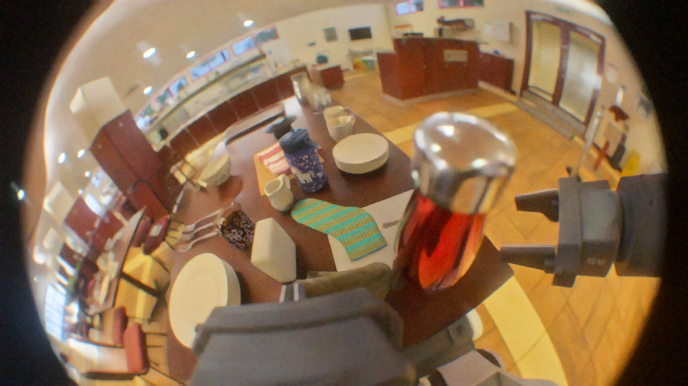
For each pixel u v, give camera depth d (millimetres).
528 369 376
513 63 2059
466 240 81
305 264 329
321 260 328
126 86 1406
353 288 203
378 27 4964
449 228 80
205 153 3604
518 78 2197
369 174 450
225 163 575
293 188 481
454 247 85
